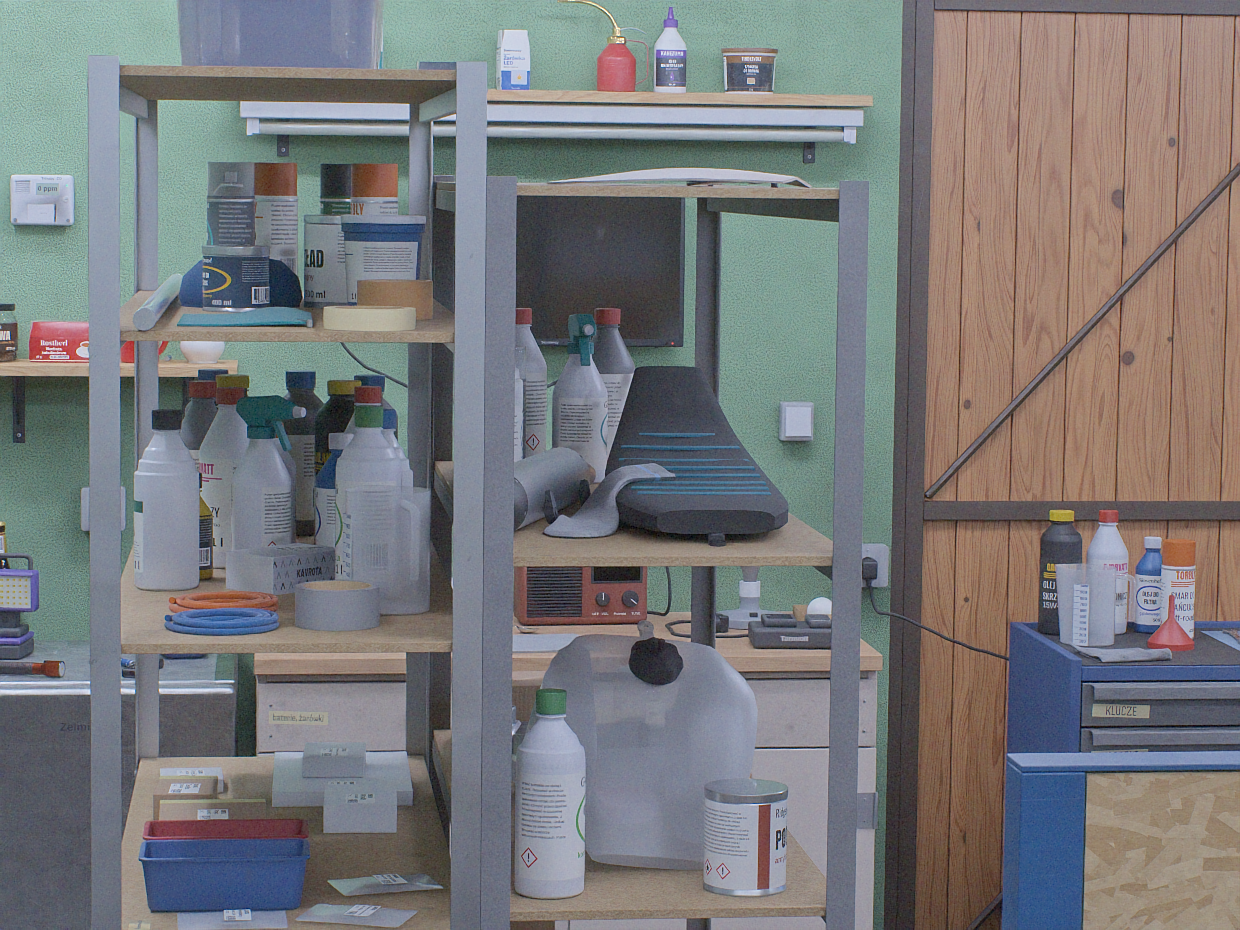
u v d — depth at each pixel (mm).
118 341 3468
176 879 3718
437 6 6197
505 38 6119
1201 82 6518
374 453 3882
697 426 4200
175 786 4193
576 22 6232
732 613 6166
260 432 4081
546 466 3906
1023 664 6081
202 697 5672
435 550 4415
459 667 3548
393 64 6198
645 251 6221
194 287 4079
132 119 6149
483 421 3525
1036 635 6014
